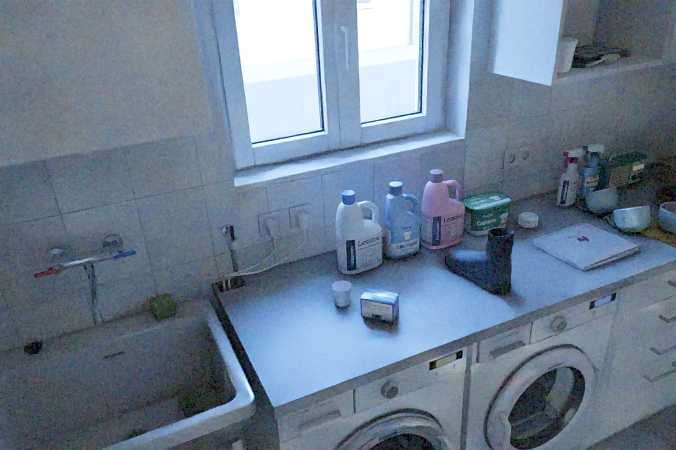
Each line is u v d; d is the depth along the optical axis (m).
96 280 1.572
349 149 1.996
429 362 1.553
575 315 1.769
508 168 2.200
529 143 2.195
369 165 1.909
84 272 1.627
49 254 1.547
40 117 1.128
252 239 1.826
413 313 1.615
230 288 1.802
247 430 1.999
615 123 2.363
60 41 1.091
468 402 1.722
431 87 2.028
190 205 1.685
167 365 1.745
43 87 1.110
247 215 1.782
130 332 1.656
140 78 1.179
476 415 1.760
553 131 2.226
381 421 1.542
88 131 1.176
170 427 1.309
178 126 1.252
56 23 1.077
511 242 1.607
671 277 1.889
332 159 1.908
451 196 2.129
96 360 1.636
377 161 1.923
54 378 1.601
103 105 1.169
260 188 1.765
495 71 1.920
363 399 1.496
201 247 1.757
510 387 1.733
